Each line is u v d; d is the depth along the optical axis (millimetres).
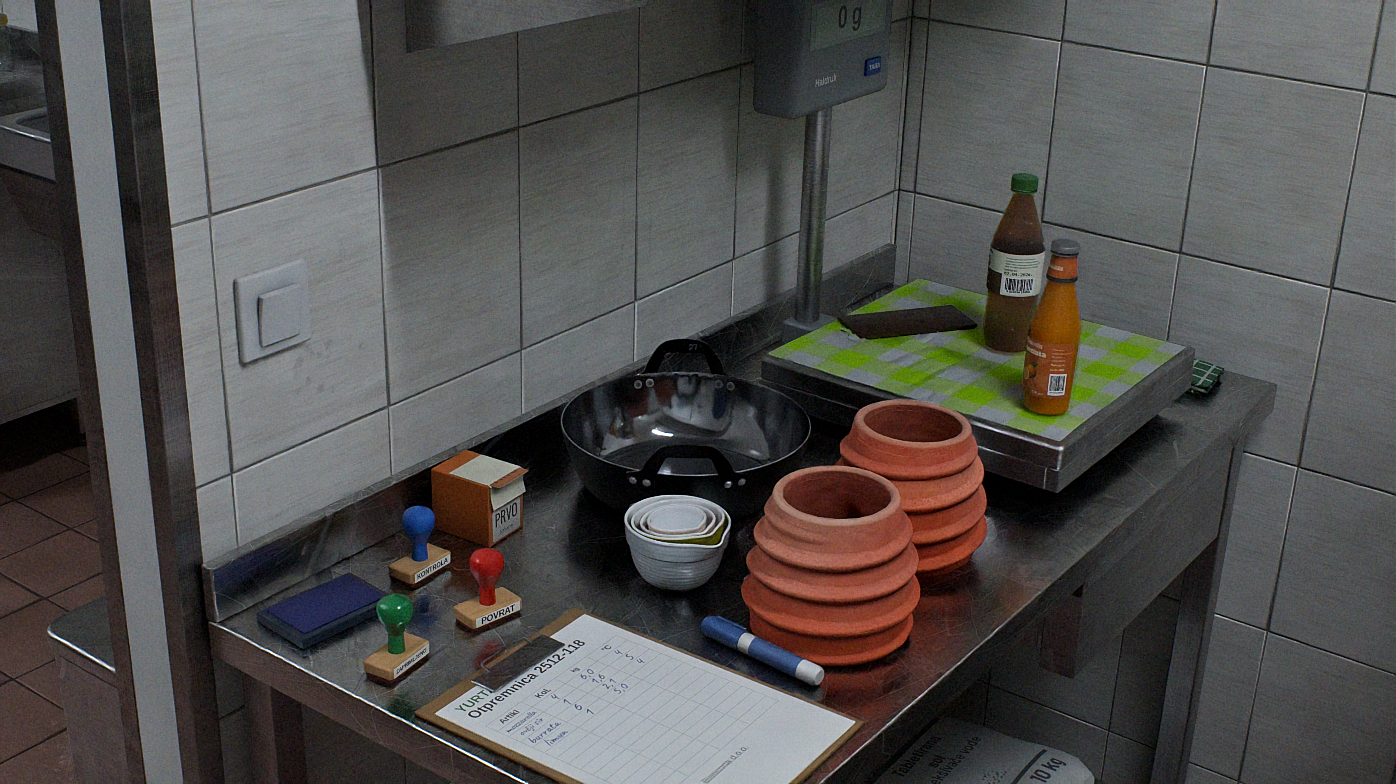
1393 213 2104
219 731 1686
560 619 1636
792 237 2319
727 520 1689
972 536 1750
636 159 1993
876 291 2505
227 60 1485
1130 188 2304
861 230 2466
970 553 1737
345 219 1647
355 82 1612
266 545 1643
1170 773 2440
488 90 1761
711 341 2182
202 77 1468
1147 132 2265
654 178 2031
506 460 1908
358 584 1669
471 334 1839
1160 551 2085
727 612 1664
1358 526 2253
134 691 1707
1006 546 1802
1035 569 1758
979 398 1954
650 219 2046
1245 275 2243
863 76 2119
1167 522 2077
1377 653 2291
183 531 1581
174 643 1631
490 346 1869
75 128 1474
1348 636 2309
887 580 1563
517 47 1782
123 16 1387
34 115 3386
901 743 1529
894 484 1701
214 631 1622
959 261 2499
